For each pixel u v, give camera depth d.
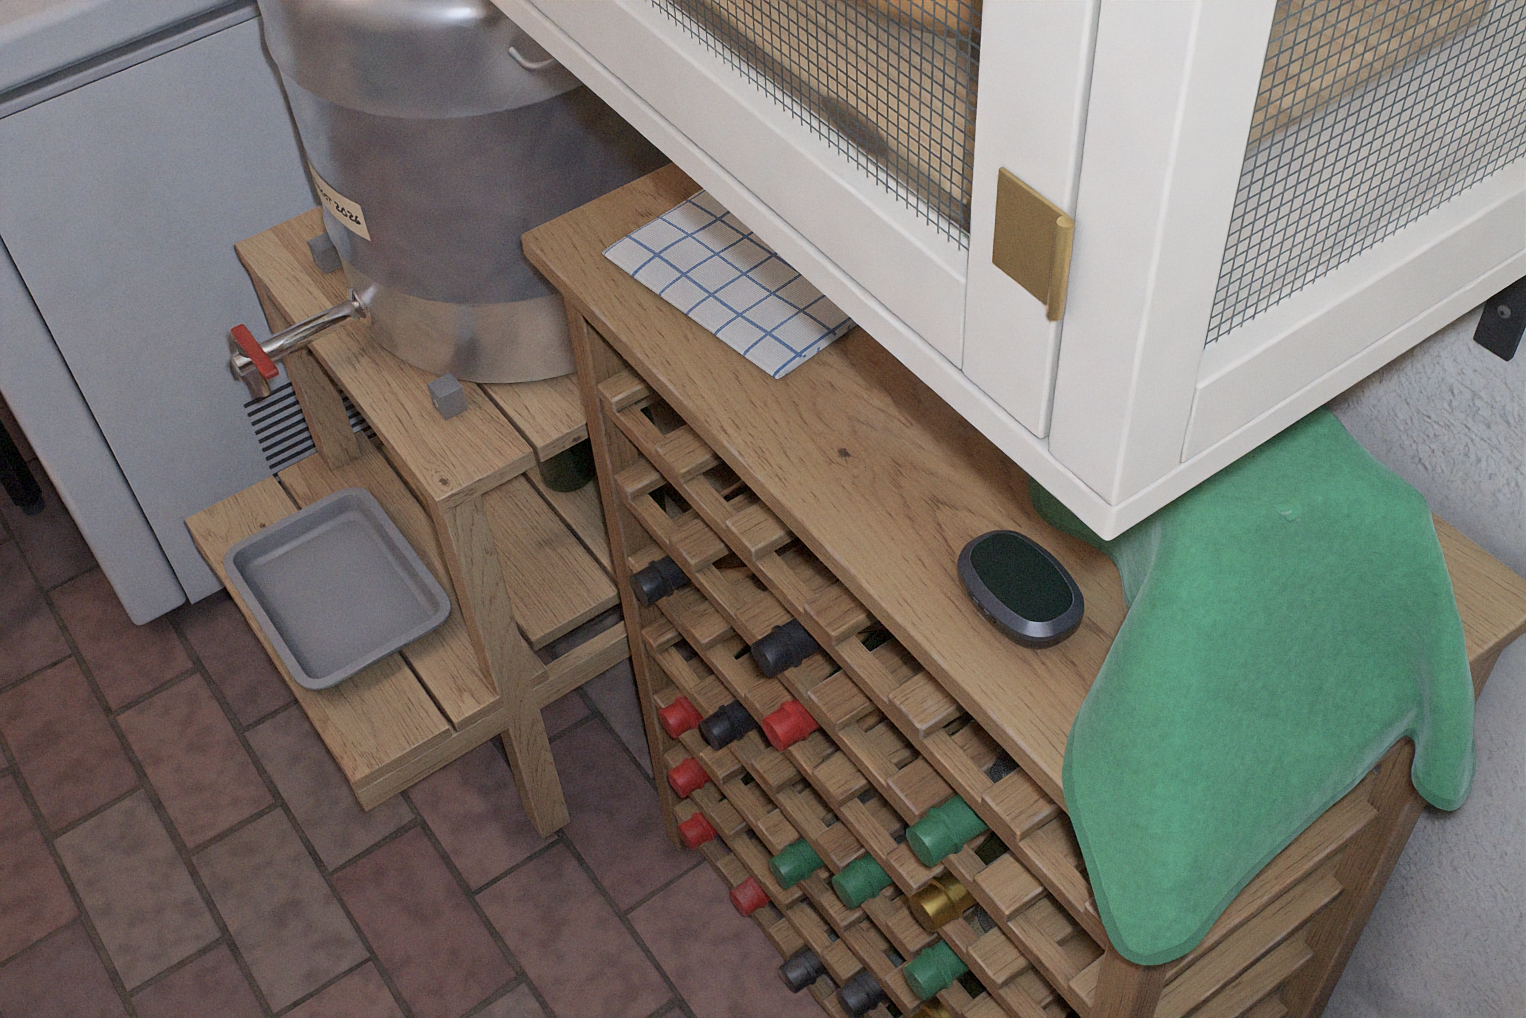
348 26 1.275
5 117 1.622
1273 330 0.575
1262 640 0.871
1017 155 0.522
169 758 2.050
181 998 1.842
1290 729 0.898
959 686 0.964
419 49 1.277
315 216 1.743
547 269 1.232
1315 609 0.882
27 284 1.746
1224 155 0.478
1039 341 0.563
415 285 1.479
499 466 1.494
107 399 1.894
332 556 1.850
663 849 1.929
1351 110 0.717
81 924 1.909
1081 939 1.363
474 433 1.523
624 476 1.424
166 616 2.201
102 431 1.917
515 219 1.410
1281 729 0.895
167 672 2.137
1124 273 0.507
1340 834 1.165
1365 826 1.174
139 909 1.917
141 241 1.795
